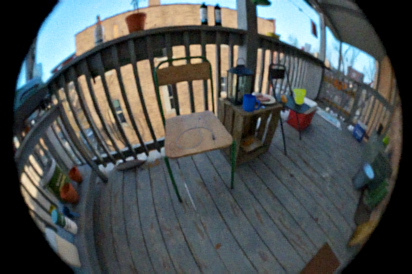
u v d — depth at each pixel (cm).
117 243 41.1
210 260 41.9
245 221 62.2
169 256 42.9
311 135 126.1
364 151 68.9
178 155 53.6
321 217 46.5
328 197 57.2
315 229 41.1
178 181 90.9
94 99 59.9
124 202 70.6
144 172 96.9
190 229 59.8
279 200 70.2
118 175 91.5
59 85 37.9
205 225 62.1
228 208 71.4
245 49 86.3
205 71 75.0
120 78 63.2
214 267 37.6
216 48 80.2
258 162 102.4
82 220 30.9
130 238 47.9
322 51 137.4
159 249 45.9
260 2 45.0
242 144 118.8
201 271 36.3
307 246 33.1
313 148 107.3
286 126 145.5
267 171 93.4
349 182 56.4
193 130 68.6
